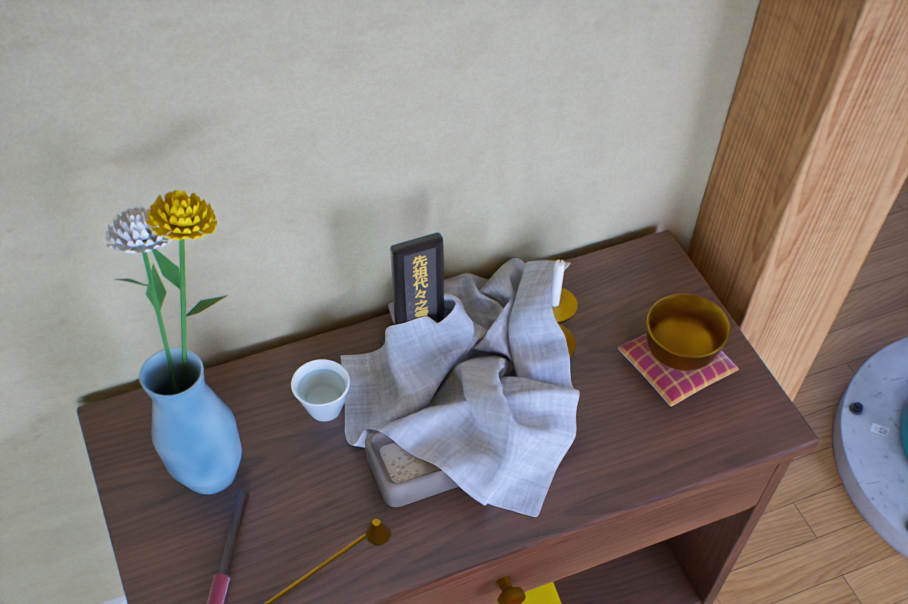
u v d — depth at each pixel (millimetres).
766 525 1716
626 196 1037
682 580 1278
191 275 894
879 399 1801
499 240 1016
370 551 875
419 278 896
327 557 872
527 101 880
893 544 1690
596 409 958
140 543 877
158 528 885
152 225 697
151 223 698
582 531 898
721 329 944
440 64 813
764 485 1002
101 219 808
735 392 970
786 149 922
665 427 948
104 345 922
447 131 873
